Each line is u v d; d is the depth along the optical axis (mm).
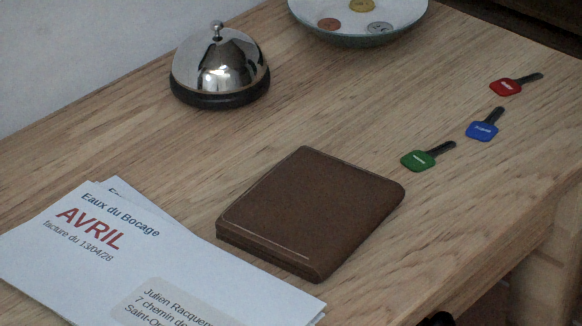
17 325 697
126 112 887
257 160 833
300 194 771
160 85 918
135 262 736
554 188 804
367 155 836
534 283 1007
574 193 919
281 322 689
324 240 732
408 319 706
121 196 795
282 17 1007
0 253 745
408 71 930
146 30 954
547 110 881
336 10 1000
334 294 715
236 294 710
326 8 1003
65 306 703
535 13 2381
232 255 740
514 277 1022
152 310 699
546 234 948
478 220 773
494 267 884
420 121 871
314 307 699
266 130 864
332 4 1009
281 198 768
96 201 788
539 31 2515
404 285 721
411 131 860
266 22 1000
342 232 738
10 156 841
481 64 938
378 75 926
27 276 726
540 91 903
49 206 792
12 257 741
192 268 730
